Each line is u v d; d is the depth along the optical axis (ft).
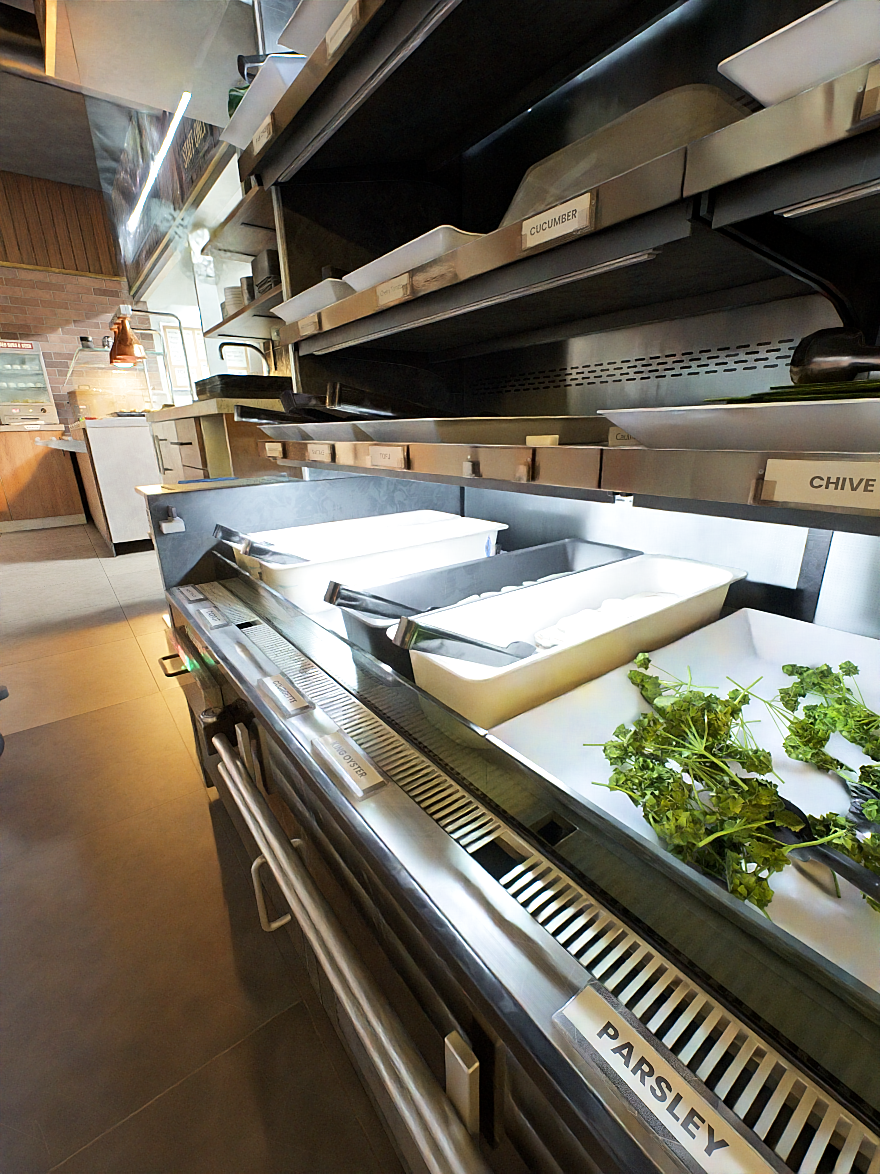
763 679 2.055
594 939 1.489
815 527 1.087
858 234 1.664
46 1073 2.232
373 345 3.675
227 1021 2.412
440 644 1.581
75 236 15.668
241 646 2.426
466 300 2.109
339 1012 1.996
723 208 1.309
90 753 4.462
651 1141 0.728
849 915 1.076
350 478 3.969
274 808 2.120
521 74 2.748
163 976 2.618
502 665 1.734
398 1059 1.133
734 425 1.108
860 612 2.442
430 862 1.202
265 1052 2.288
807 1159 0.716
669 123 2.657
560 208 1.536
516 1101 0.953
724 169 1.196
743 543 2.801
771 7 2.239
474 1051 1.054
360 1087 2.158
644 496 1.389
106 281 16.416
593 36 2.549
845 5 0.940
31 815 3.750
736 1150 0.707
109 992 2.549
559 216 1.544
